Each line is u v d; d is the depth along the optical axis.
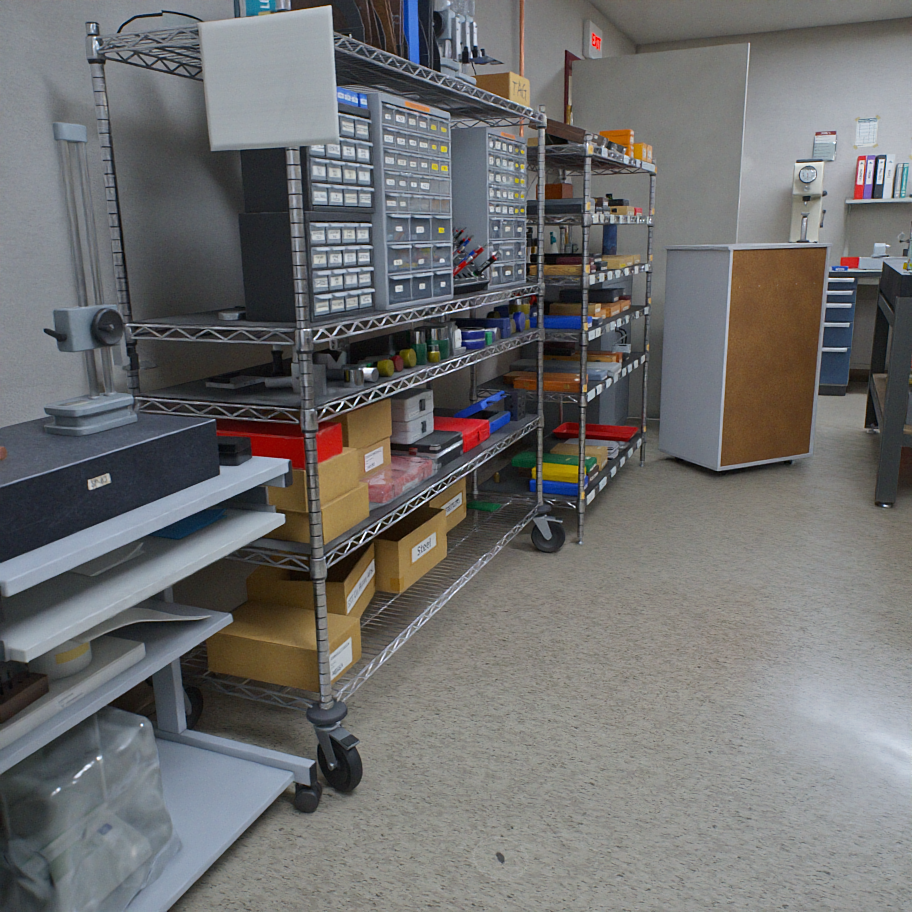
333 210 1.764
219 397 1.806
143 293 2.093
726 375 3.994
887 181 5.989
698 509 3.674
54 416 1.398
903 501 3.737
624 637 2.530
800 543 3.260
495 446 2.658
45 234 1.821
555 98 4.944
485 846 1.681
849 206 6.257
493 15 3.992
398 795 1.837
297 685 1.888
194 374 2.285
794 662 2.371
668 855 1.650
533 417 3.041
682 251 4.130
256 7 1.525
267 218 1.708
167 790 1.726
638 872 1.607
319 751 1.870
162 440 1.368
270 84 1.533
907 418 3.640
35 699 1.370
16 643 1.115
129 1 1.983
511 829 1.727
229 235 2.373
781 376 4.135
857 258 6.128
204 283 2.294
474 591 2.871
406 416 2.359
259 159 1.707
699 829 1.719
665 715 2.122
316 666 1.856
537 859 1.644
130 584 1.298
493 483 3.492
